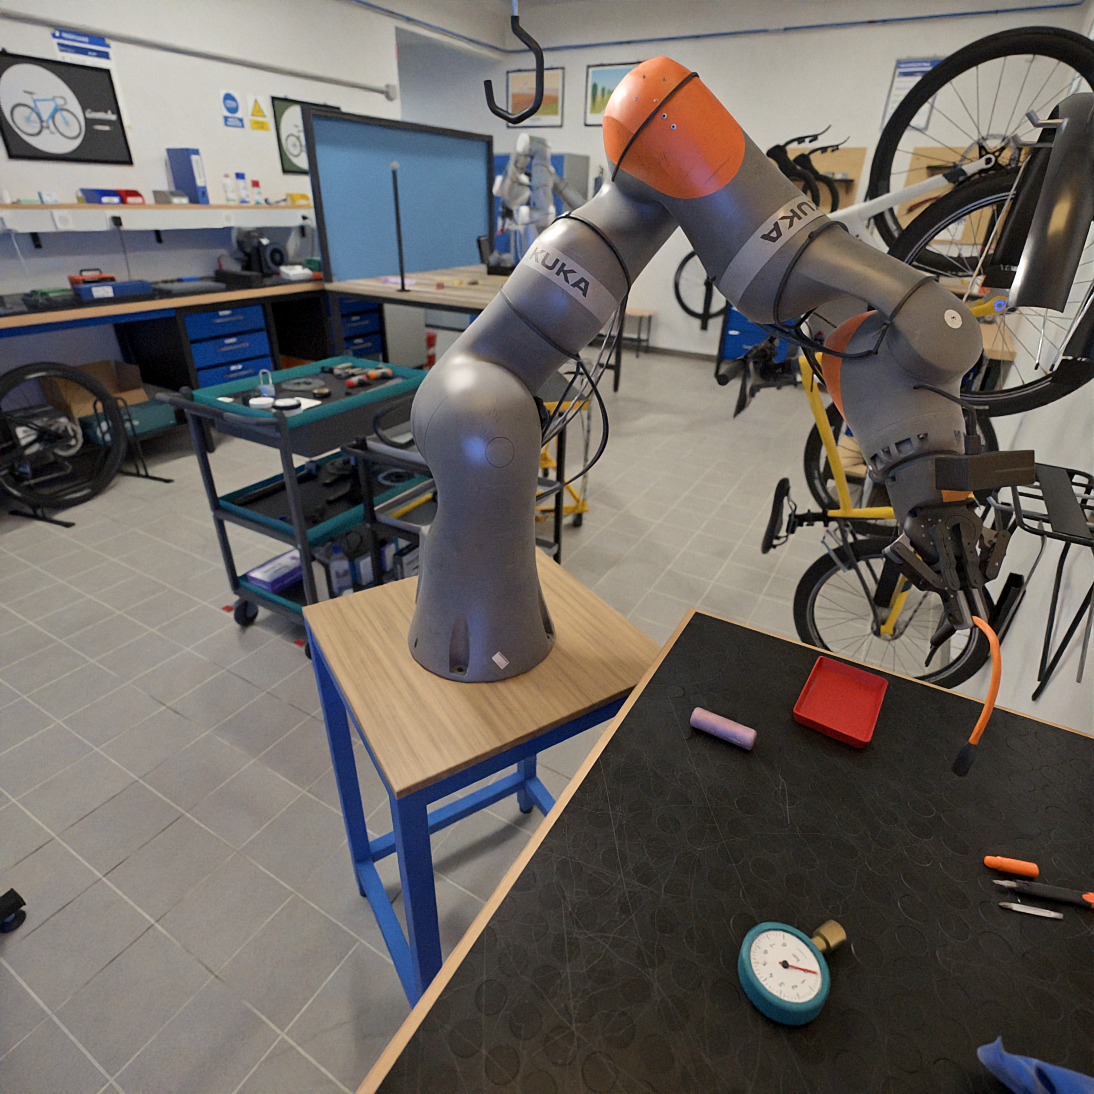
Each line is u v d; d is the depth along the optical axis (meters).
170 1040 1.212
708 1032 0.468
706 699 0.781
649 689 0.794
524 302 0.788
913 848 0.607
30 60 3.218
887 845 0.609
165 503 3.245
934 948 0.526
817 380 2.493
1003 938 0.535
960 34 4.592
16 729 1.885
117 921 1.404
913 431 0.661
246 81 4.172
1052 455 1.642
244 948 1.362
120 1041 1.208
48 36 3.260
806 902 0.557
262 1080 1.161
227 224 4.034
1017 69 4.520
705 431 4.505
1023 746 0.727
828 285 0.678
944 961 0.517
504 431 0.779
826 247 0.685
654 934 0.529
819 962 0.491
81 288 3.150
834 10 4.883
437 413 0.788
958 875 0.584
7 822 1.612
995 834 0.624
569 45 5.917
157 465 3.679
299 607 2.169
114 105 3.576
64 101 3.379
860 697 0.789
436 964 0.978
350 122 3.874
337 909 1.441
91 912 1.419
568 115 6.174
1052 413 1.782
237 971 1.321
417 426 0.827
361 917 1.427
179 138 3.915
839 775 0.683
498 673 0.943
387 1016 1.257
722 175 0.694
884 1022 0.477
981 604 0.637
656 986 0.494
